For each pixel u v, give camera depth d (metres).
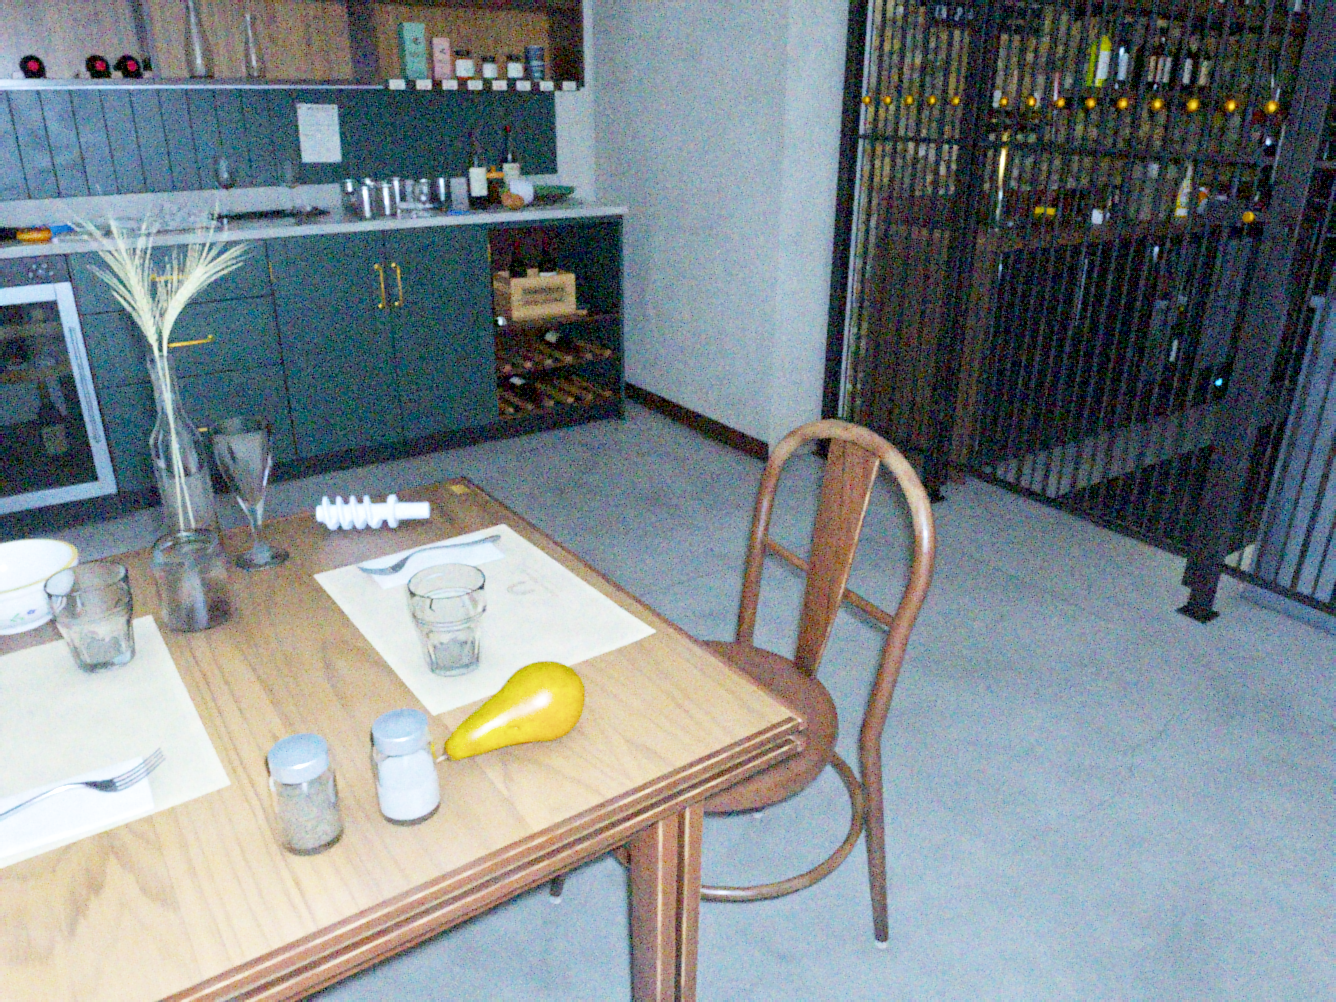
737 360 3.788
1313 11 2.087
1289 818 1.879
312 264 3.265
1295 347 2.290
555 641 1.063
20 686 0.966
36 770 0.843
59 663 1.007
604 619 1.109
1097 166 2.615
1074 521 3.247
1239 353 2.396
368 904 0.710
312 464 3.562
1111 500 3.413
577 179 4.350
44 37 3.085
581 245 4.194
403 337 3.525
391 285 3.435
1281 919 1.639
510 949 1.581
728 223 3.649
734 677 1.000
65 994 0.629
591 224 4.083
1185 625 2.595
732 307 3.742
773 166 3.367
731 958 1.569
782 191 3.364
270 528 1.335
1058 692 2.294
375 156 3.809
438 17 3.767
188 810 0.800
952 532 3.155
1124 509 3.336
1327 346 2.409
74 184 3.270
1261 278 2.312
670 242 4.001
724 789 1.275
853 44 3.227
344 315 3.384
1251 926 1.626
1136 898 1.689
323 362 3.398
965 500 3.411
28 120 3.134
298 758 0.730
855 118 3.324
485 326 3.693
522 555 1.262
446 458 3.765
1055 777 2.001
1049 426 3.701
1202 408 4.499
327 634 1.072
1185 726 2.167
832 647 2.481
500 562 1.243
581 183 4.368
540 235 4.325
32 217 3.226
